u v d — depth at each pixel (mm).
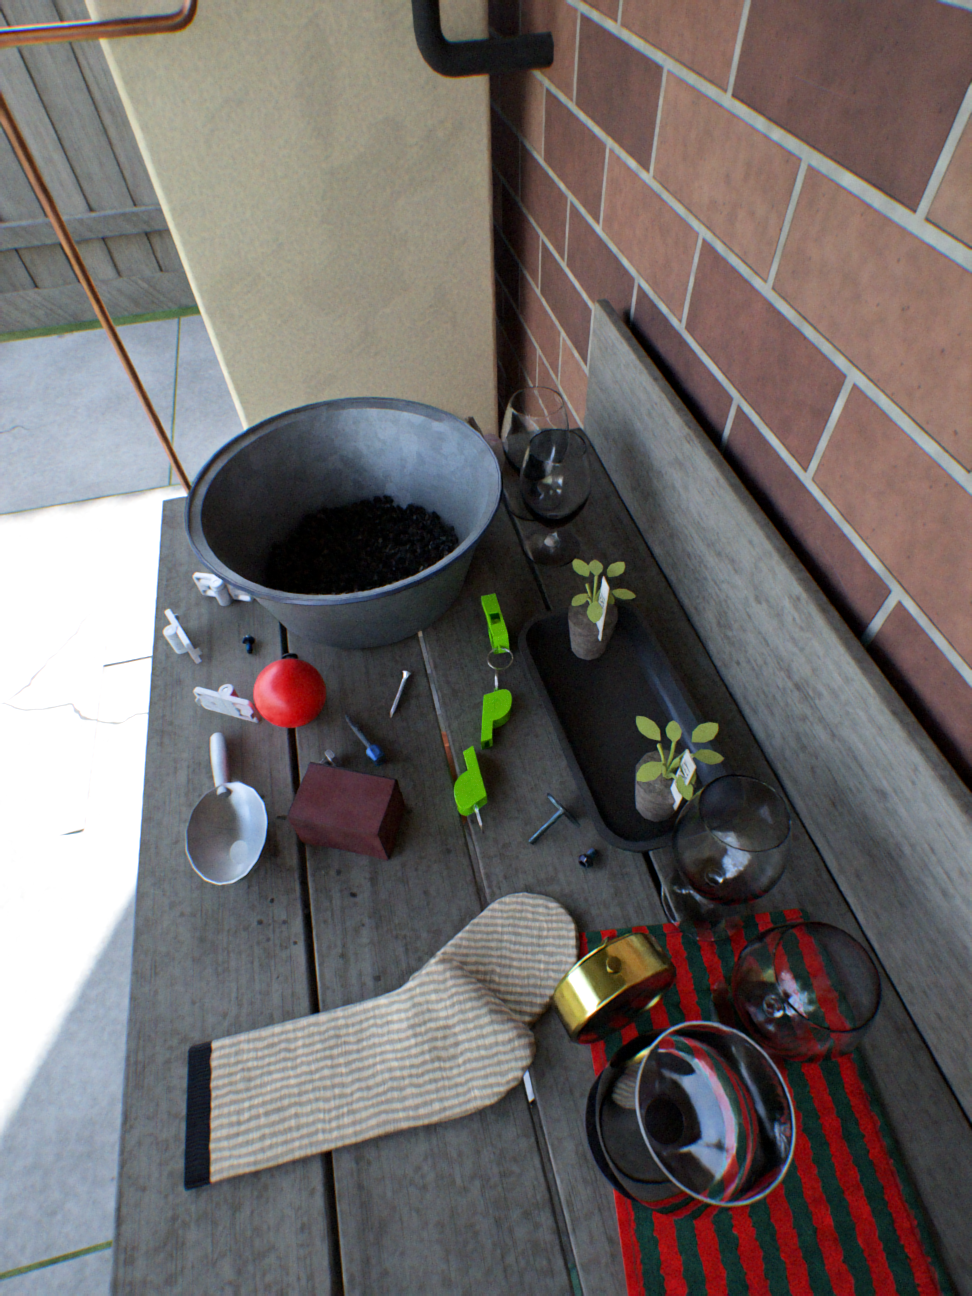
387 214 960
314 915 520
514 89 970
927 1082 445
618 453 783
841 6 390
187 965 501
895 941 471
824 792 517
